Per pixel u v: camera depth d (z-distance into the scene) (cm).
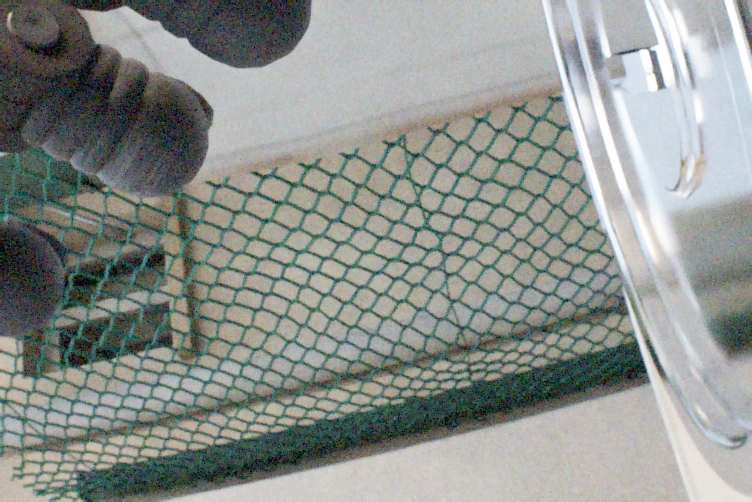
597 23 39.8
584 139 44.6
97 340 319.9
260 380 138.3
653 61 30.4
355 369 254.0
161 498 170.3
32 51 11.2
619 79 33.1
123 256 314.8
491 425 165.6
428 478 143.0
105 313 302.0
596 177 44.1
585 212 273.5
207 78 92.2
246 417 175.8
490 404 160.6
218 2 10.9
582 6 42.0
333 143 100.7
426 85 96.4
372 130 100.3
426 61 93.7
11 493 176.2
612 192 43.7
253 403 263.1
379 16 88.7
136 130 11.5
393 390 172.9
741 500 91.5
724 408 33.6
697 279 33.8
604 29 36.7
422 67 94.2
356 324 131.1
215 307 281.6
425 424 162.6
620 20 33.7
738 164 25.9
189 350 131.2
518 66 95.9
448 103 99.0
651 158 34.5
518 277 267.2
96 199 311.4
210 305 282.3
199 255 292.3
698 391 35.5
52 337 301.7
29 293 11.4
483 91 98.3
